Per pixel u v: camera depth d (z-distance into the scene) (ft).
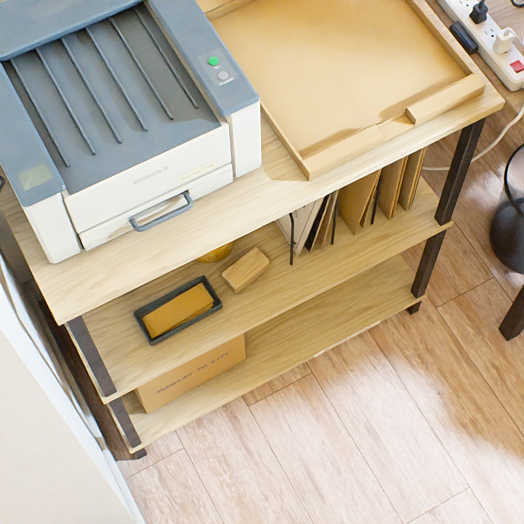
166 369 5.914
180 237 4.722
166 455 7.229
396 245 6.277
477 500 7.069
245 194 4.829
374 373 7.508
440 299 7.785
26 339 4.573
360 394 7.433
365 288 7.472
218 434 7.299
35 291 7.631
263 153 4.936
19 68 4.526
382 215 6.377
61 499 5.369
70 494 5.377
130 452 6.933
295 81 5.120
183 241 4.713
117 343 5.984
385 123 4.971
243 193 4.831
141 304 6.100
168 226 4.750
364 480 7.138
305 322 7.348
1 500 4.872
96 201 4.353
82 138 4.351
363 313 7.379
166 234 4.730
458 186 5.902
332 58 5.186
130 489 7.117
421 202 6.419
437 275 7.881
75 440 4.696
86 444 5.266
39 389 3.973
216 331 6.016
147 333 6.002
